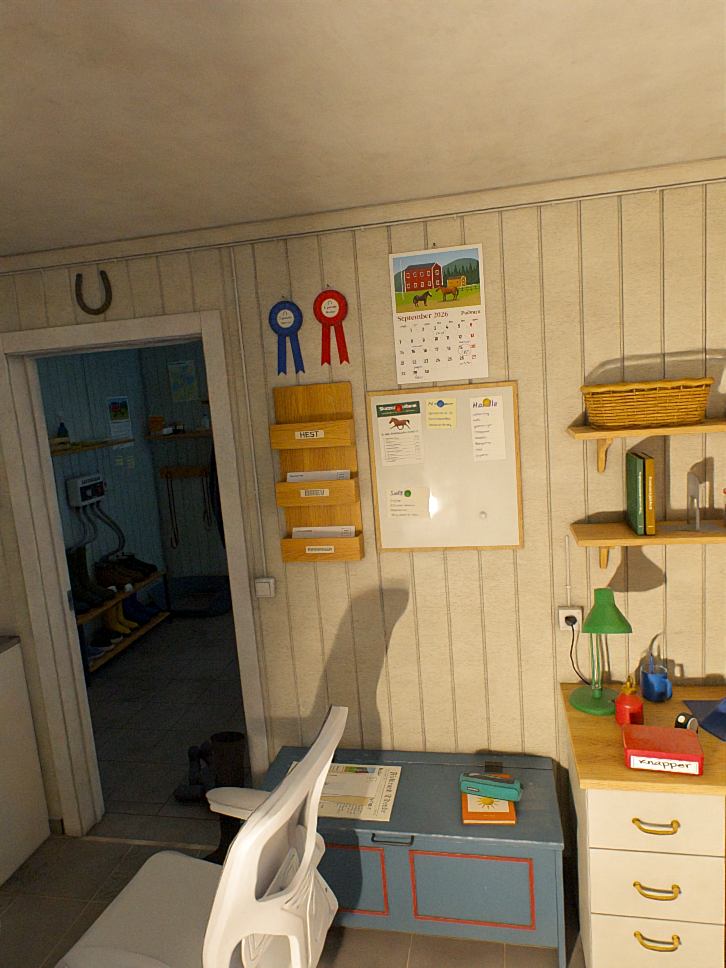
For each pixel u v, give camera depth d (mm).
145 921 1630
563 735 2249
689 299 1947
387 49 1095
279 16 973
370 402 2181
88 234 2134
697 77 1302
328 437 2157
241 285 2216
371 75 1184
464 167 1751
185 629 5081
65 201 1771
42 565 2569
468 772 2103
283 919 1398
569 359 2043
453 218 2043
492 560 2198
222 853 2483
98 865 2559
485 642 2260
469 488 2160
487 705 2291
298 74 1158
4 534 2575
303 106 1292
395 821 1998
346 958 2057
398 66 1158
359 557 2204
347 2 951
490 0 975
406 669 2326
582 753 1802
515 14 1019
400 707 2355
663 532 1927
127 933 1596
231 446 2307
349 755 2373
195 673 4260
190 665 4393
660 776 1676
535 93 1317
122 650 4753
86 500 4637
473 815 1976
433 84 1240
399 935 2126
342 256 2131
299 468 2270
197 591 5806
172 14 947
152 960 1311
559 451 2095
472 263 2049
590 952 1809
